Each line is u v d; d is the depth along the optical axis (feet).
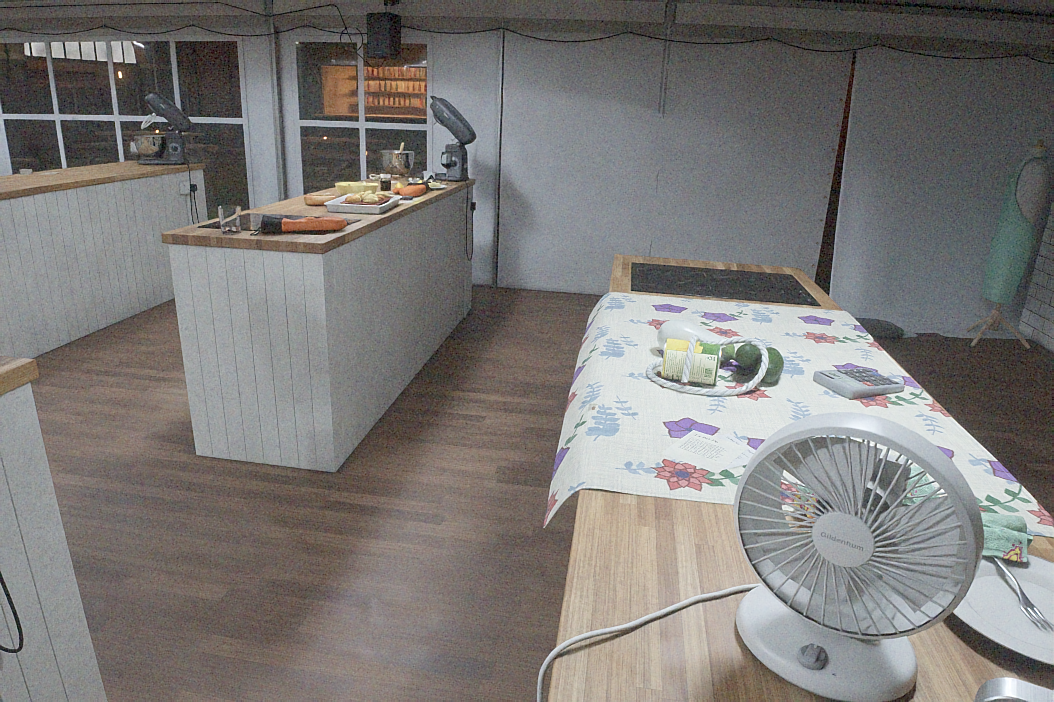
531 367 12.841
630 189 16.975
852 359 4.762
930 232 16.143
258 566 7.054
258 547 7.356
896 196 15.918
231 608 6.441
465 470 9.136
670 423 3.658
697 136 16.343
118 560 7.005
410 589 6.840
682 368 4.118
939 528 1.706
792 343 5.046
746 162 16.336
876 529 1.883
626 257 7.765
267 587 6.754
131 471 8.695
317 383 8.510
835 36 15.120
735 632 2.188
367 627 6.306
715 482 3.087
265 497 8.293
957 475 1.713
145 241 14.979
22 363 4.070
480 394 11.551
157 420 10.102
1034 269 16.030
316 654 5.956
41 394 10.765
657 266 7.322
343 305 8.700
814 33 15.169
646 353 4.701
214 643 6.004
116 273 14.170
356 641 6.131
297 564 7.120
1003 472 3.261
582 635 2.100
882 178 15.826
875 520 1.895
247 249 8.053
